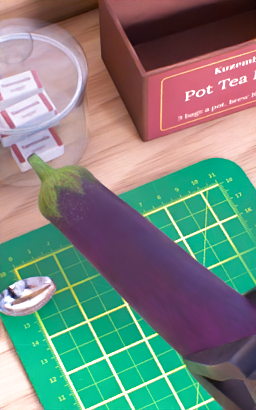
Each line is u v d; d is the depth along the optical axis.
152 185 0.668
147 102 0.653
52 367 0.602
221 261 0.639
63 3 0.736
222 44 0.729
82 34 0.739
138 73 0.637
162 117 0.672
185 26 0.731
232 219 0.655
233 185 0.668
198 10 0.722
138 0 0.689
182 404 0.590
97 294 0.627
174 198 0.663
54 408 0.589
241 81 0.673
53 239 0.647
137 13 0.700
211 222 0.654
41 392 0.594
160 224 0.653
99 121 0.698
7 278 0.633
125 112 0.702
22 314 0.613
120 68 0.680
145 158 0.682
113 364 0.603
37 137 0.671
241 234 0.649
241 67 0.660
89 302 0.624
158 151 0.685
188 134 0.692
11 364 0.606
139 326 0.616
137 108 0.671
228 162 0.677
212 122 0.698
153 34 0.725
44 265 0.638
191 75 0.647
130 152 0.685
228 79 0.665
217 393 0.483
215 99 0.678
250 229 0.651
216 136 0.692
